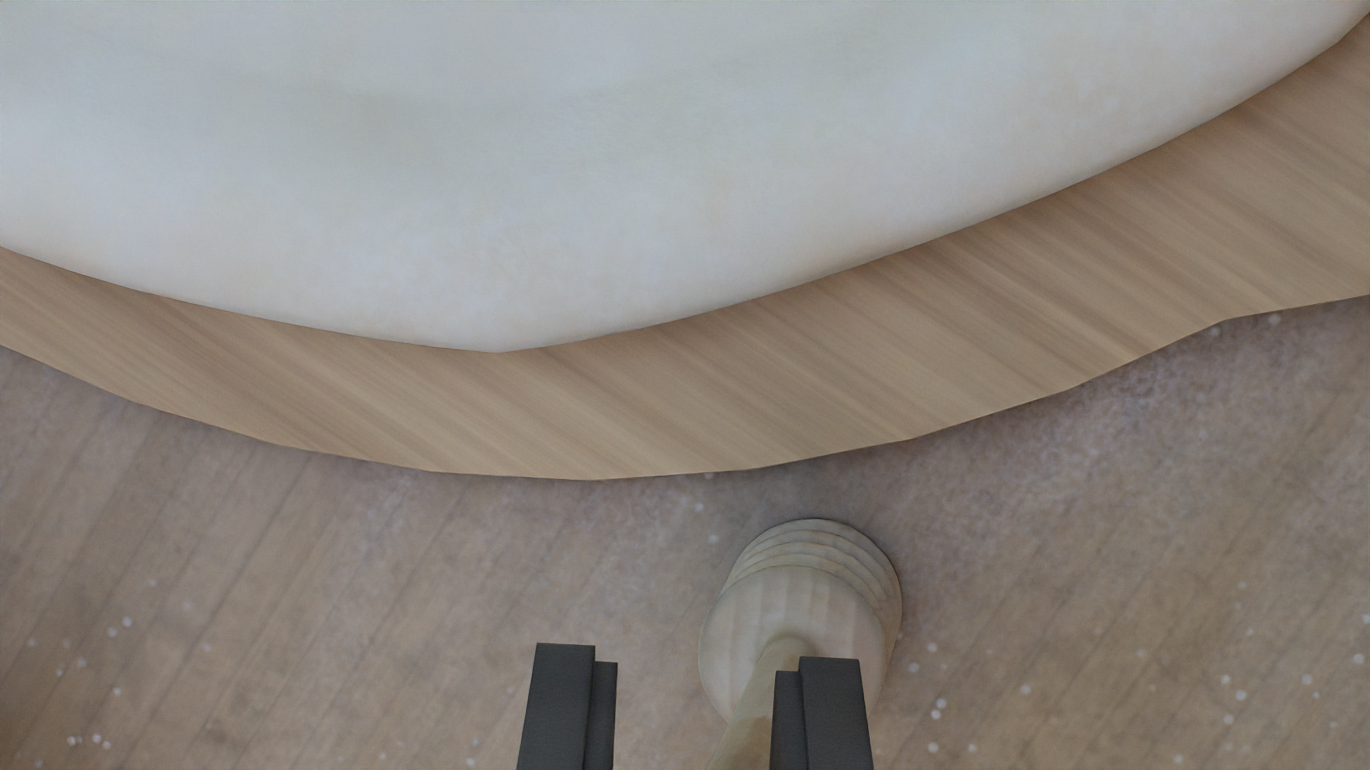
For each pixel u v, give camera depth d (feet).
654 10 0.986
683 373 1.033
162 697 1.115
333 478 1.089
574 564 1.081
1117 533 1.050
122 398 1.095
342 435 1.056
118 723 1.119
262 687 1.108
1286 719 1.053
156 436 1.096
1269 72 0.932
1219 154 0.989
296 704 1.107
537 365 1.040
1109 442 1.044
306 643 1.102
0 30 1.004
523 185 0.972
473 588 1.089
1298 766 1.056
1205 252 0.995
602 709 0.760
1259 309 0.995
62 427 1.101
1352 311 1.023
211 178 0.980
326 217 0.974
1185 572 1.049
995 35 0.937
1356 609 1.042
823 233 0.954
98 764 1.124
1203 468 1.041
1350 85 0.978
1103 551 1.052
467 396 1.046
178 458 1.096
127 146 0.983
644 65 0.985
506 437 1.047
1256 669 1.051
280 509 1.094
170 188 0.980
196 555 1.102
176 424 1.094
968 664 1.066
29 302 1.066
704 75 0.975
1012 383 1.014
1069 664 1.061
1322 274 0.989
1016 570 1.057
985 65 0.934
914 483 1.057
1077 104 0.932
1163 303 1.001
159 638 1.111
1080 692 1.062
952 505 1.057
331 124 0.990
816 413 1.028
